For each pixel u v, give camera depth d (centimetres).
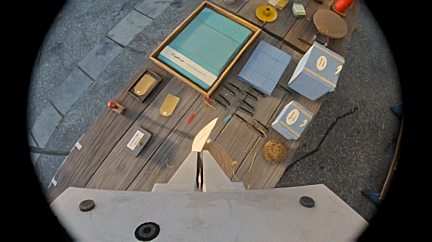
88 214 5.3
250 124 62.8
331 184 131.2
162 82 67.4
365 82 156.1
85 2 186.4
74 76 157.5
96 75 157.3
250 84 66.6
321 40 76.0
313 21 79.1
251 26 71.9
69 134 141.7
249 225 5.4
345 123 144.8
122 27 172.6
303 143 140.3
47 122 144.7
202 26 72.5
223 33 71.6
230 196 7.0
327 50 57.0
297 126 56.3
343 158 136.7
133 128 62.6
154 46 165.1
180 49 69.4
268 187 57.3
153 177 58.1
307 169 134.7
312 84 57.4
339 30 72.5
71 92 152.9
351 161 135.9
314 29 77.7
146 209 6.0
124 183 57.4
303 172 134.1
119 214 5.6
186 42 70.2
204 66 67.3
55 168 133.2
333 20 74.1
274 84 65.2
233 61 66.6
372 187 129.2
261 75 66.2
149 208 6.1
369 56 164.9
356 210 124.6
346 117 146.3
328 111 147.8
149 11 178.0
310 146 139.6
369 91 153.5
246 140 61.5
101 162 59.2
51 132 142.1
